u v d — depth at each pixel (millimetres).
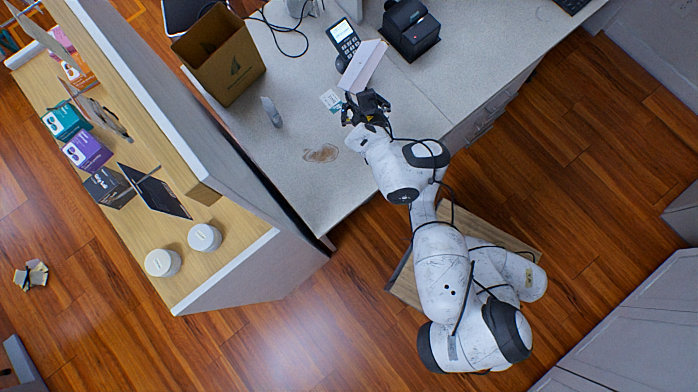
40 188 2165
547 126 2110
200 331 1959
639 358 1390
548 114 2124
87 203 2133
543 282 986
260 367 1909
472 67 1399
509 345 682
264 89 1417
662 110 2100
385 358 1892
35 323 2004
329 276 1989
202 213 934
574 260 1951
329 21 1466
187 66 1236
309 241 1402
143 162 969
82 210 2126
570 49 2202
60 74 1034
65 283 2043
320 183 1331
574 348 1759
